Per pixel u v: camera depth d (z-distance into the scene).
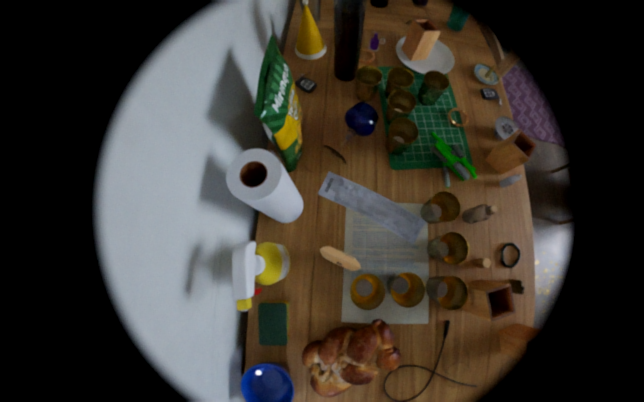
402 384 0.448
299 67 0.636
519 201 0.540
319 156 0.569
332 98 0.609
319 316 0.484
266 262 0.354
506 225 0.526
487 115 0.599
